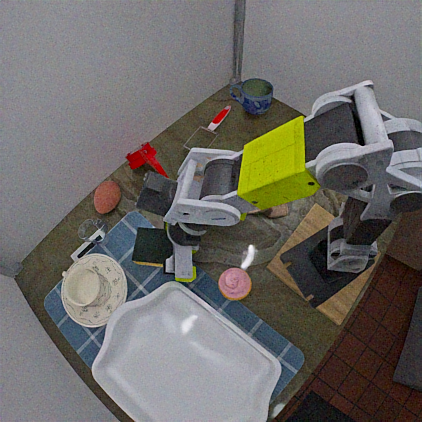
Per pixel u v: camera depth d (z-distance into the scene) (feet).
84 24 1.021
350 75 1.622
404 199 0.608
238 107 2.293
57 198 1.652
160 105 1.931
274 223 1.781
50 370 1.128
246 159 0.854
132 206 1.853
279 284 1.596
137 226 1.773
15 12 0.707
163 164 2.013
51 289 1.573
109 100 1.511
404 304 4.046
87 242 1.730
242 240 1.731
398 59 1.262
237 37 1.998
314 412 3.319
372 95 0.554
